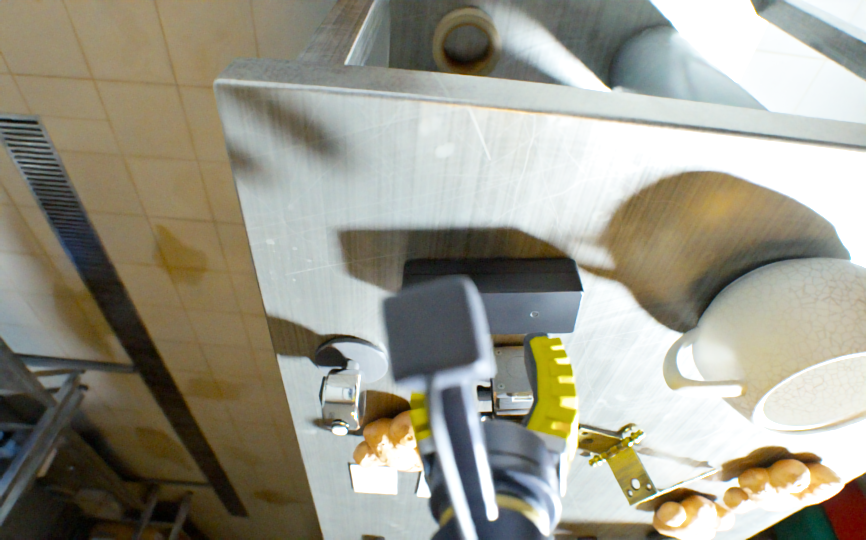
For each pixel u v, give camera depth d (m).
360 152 0.267
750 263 0.311
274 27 0.974
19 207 1.340
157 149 1.189
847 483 2.027
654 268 0.318
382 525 0.712
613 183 0.273
